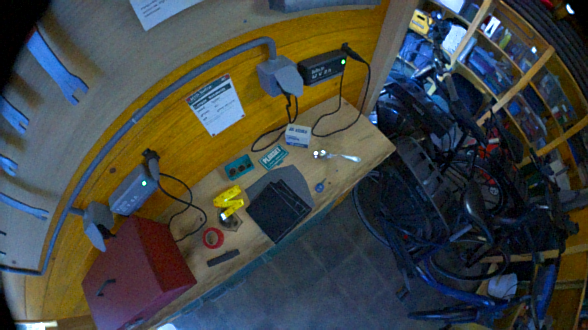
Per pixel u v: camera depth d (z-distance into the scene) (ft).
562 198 1.793
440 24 1.453
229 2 0.534
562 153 2.002
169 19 0.419
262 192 1.649
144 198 1.078
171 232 1.522
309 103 1.911
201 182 1.691
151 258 1.000
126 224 1.011
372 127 1.927
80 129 0.409
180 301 1.311
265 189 1.653
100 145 0.614
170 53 0.582
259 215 1.583
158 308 1.132
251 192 1.665
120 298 0.806
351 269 4.185
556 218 1.670
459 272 4.054
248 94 1.279
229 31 0.700
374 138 1.880
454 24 3.396
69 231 0.604
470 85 4.821
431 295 3.894
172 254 1.309
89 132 0.475
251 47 0.859
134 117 0.674
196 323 3.557
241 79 1.111
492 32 2.071
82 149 0.481
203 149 1.424
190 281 1.292
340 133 1.885
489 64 3.139
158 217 1.561
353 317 3.793
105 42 0.251
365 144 1.852
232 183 1.693
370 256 4.284
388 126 3.295
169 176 1.234
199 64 0.796
